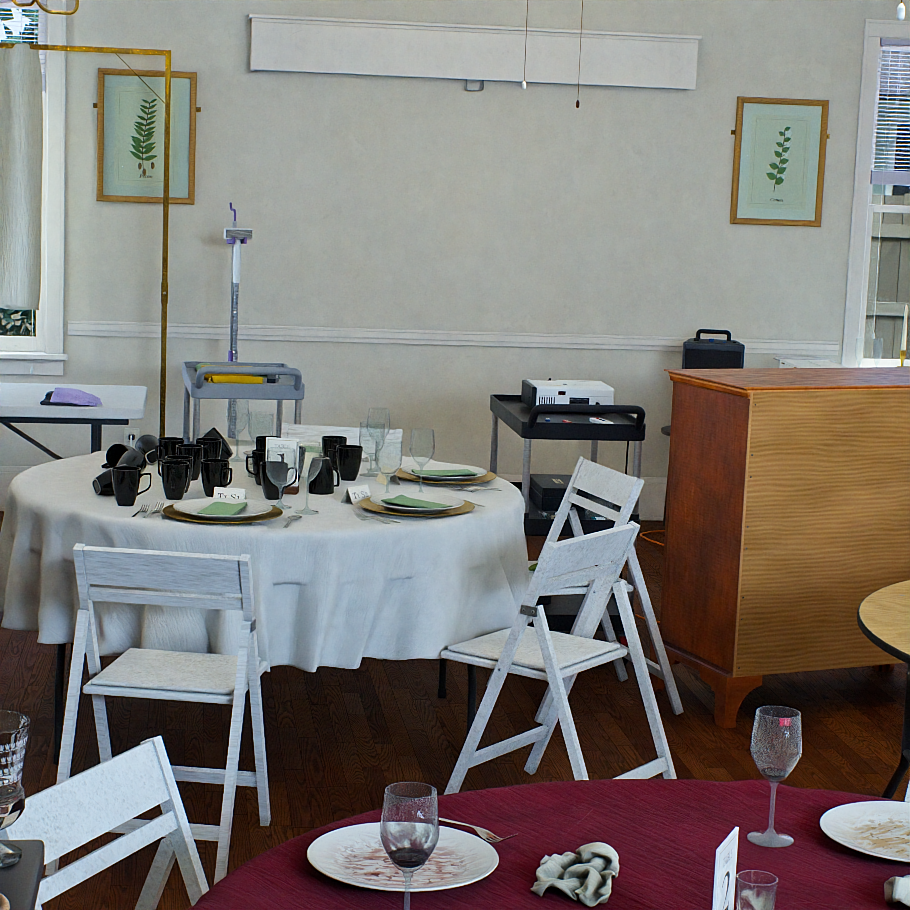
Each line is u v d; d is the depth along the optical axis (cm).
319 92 933.7
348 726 610.3
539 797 310.8
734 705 624.5
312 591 523.2
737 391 613.5
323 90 933.8
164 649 522.9
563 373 970.6
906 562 643.8
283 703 632.9
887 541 639.3
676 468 650.8
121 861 487.4
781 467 617.8
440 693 646.2
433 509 548.1
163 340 905.5
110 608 530.7
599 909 265.9
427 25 922.7
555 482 723.1
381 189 944.7
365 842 284.8
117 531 526.8
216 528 520.6
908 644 423.9
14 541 558.2
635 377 975.7
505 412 712.2
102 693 485.4
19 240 885.3
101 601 534.1
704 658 637.8
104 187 926.4
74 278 932.4
